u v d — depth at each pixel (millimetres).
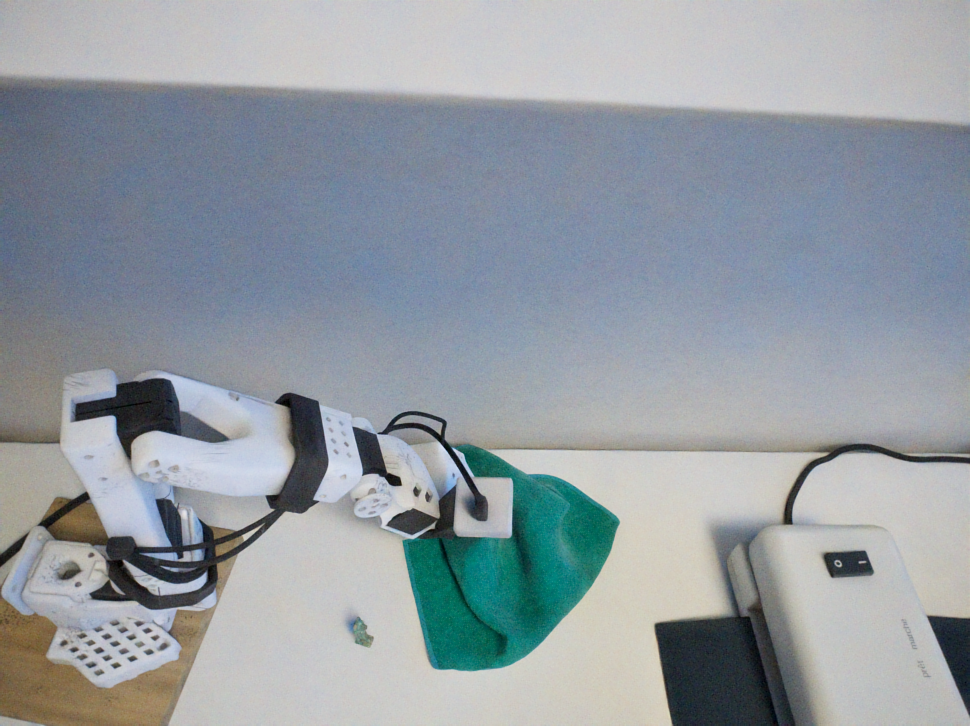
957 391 641
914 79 83
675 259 506
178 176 439
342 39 78
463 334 560
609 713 520
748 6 76
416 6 75
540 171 445
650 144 432
